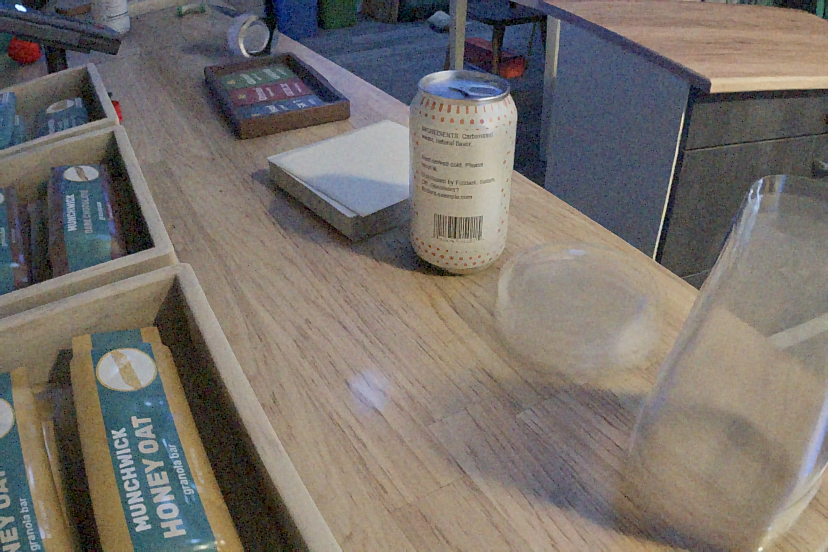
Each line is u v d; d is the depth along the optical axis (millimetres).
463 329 389
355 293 418
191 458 179
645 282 429
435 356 370
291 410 334
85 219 285
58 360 234
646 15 1392
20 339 220
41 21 633
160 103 713
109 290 234
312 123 643
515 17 2914
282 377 354
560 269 441
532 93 3343
